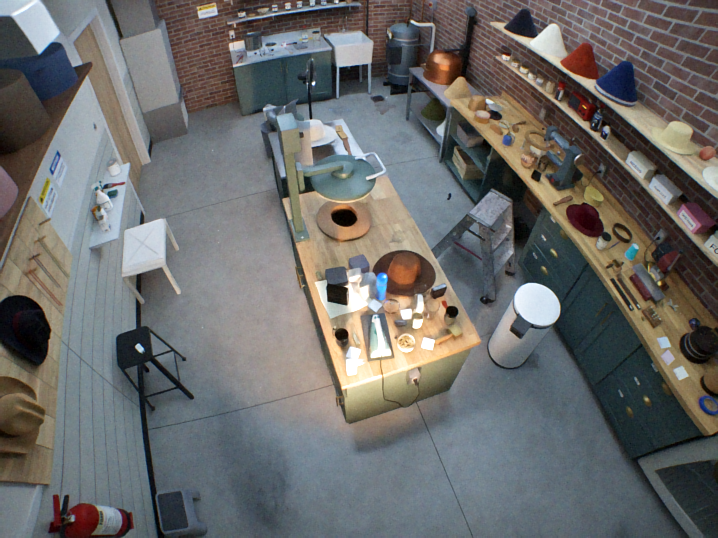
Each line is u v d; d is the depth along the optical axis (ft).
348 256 8.688
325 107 17.543
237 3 14.290
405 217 9.419
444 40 15.156
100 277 8.422
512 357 9.320
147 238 10.634
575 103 8.998
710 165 5.982
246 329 10.544
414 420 9.048
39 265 5.419
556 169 10.264
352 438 8.791
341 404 8.849
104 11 10.767
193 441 8.594
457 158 13.979
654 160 7.608
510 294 11.238
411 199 13.649
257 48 15.101
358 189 7.951
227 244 12.401
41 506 4.166
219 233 12.697
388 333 7.503
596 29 7.857
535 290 8.537
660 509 7.228
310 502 7.843
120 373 8.190
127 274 9.939
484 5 11.716
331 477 8.215
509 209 10.158
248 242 12.446
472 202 13.605
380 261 8.581
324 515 7.663
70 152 7.595
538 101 11.155
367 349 7.300
